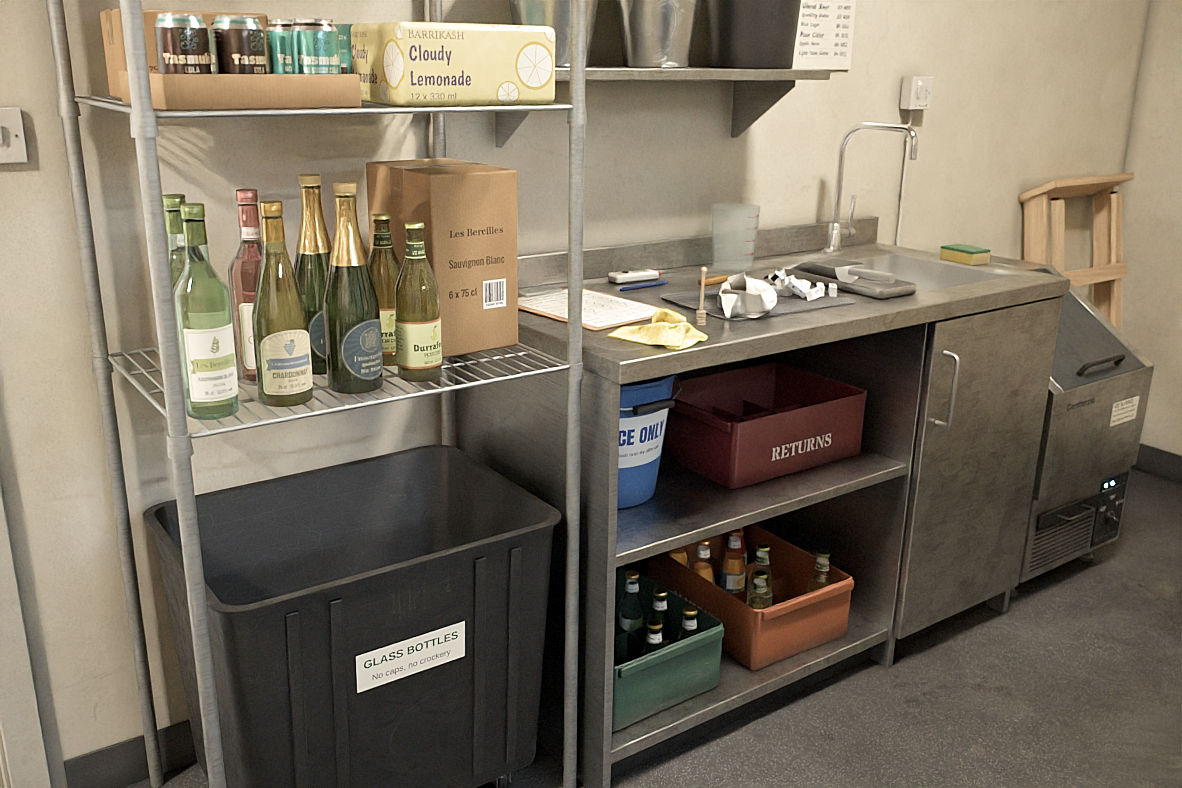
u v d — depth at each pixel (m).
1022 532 2.701
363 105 1.613
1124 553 3.145
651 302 2.192
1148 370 2.887
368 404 1.608
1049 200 3.442
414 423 2.262
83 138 1.751
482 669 1.878
